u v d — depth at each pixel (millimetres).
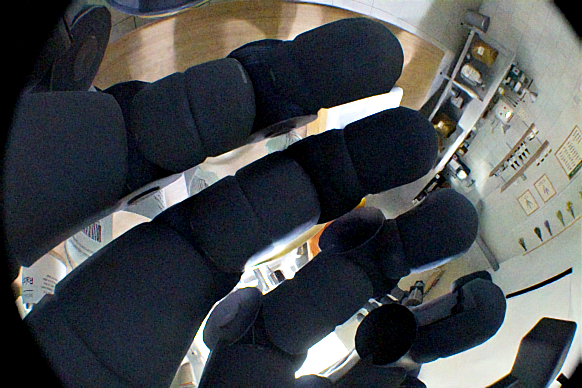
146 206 68
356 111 172
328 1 573
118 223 110
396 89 133
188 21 50
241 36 78
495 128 1494
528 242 1479
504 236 1969
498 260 2140
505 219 1905
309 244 321
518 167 1469
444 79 1848
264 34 85
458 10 738
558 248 728
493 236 2199
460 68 1401
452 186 2790
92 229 64
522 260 1493
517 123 1240
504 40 711
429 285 2439
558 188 820
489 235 2281
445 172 2808
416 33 970
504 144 1583
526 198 1440
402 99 237
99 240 68
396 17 781
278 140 144
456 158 2209
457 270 2821
